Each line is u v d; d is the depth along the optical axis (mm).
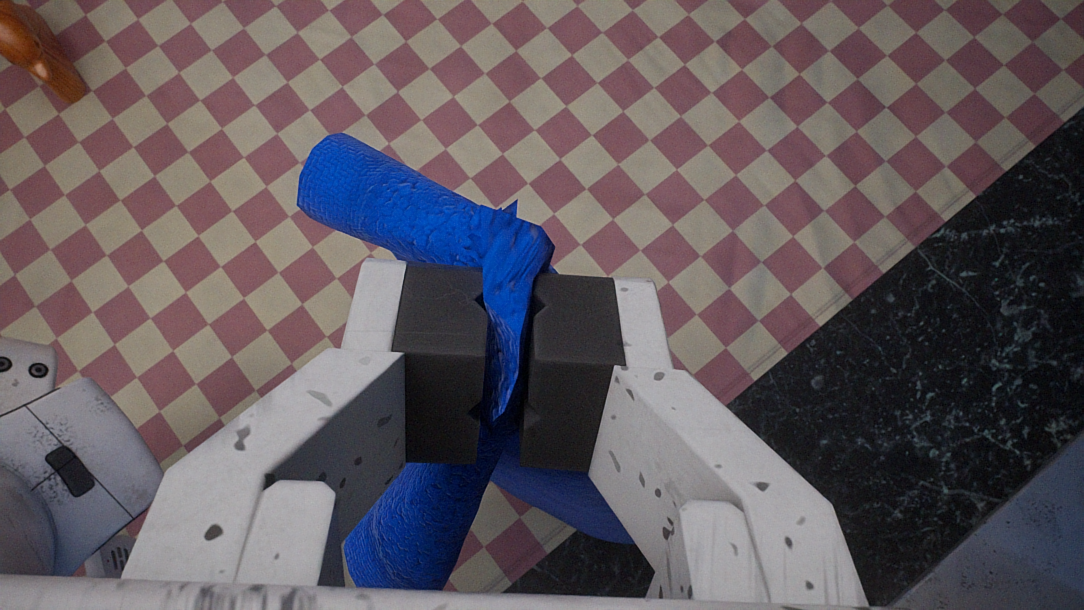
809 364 586
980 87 632
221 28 666
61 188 637
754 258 605
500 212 90
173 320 608
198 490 61
